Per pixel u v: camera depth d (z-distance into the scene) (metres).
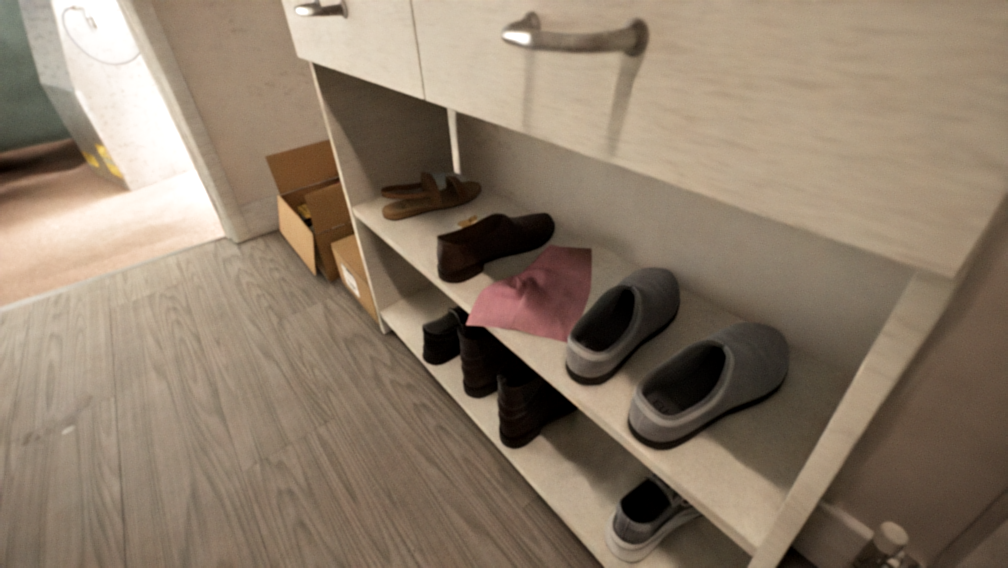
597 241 0.824
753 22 0.216
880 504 0.588
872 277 0.494
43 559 0.755
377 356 1.111
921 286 0.219
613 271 0.729
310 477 0.853
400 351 1.121
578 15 0.294
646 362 0.564
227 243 1.618
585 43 0.254
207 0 1.309
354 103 0.886
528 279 0.691
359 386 1.034
